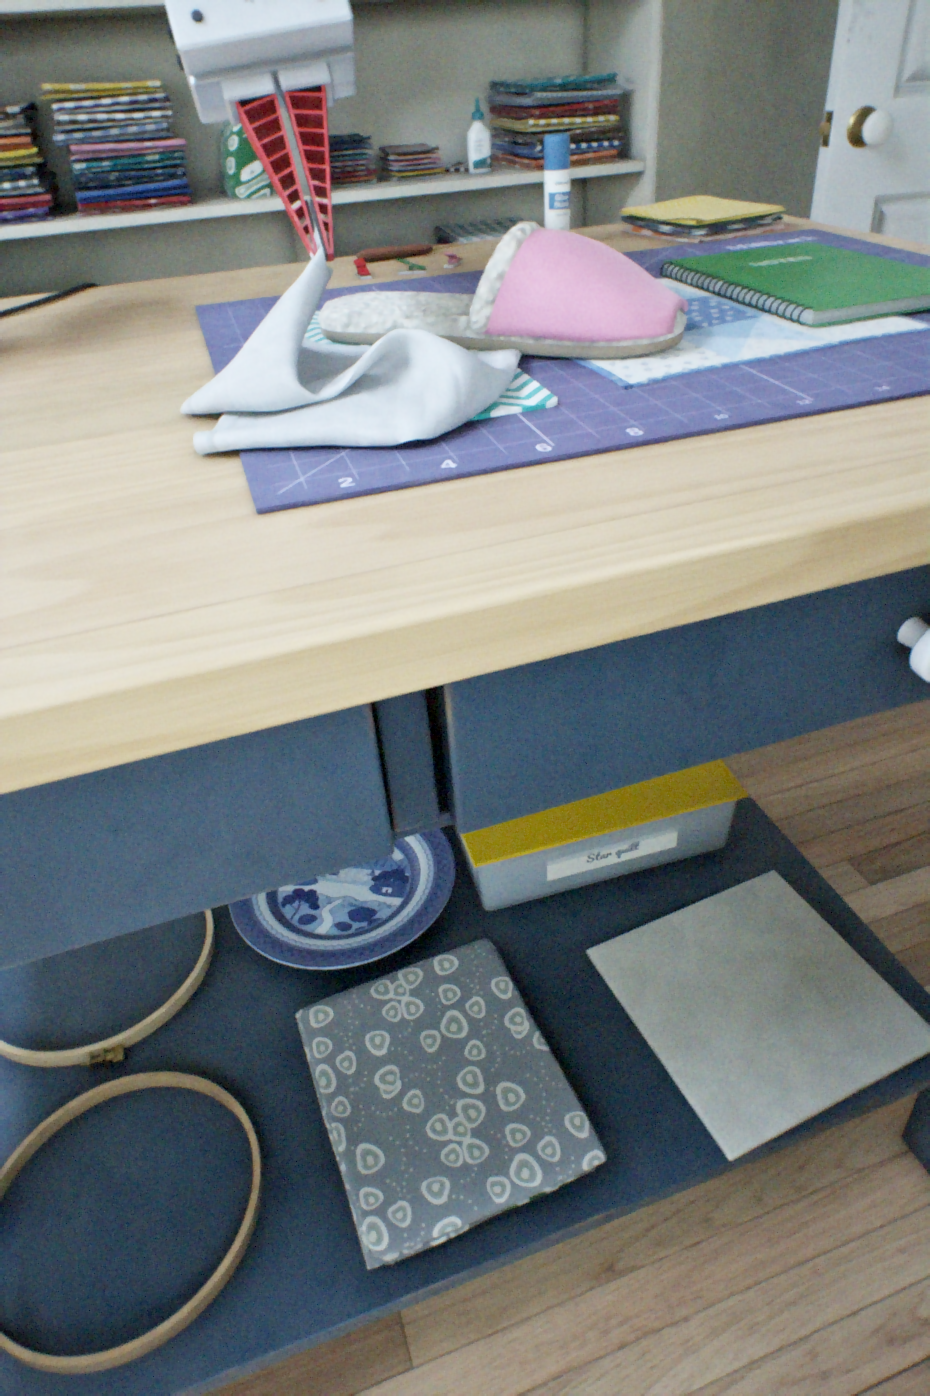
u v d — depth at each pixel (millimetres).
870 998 938
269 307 753
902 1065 878
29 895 376
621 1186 805
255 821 396
